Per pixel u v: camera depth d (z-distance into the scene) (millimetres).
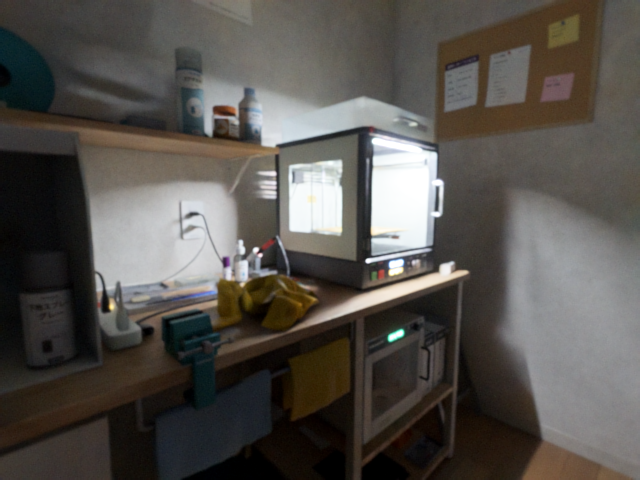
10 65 709
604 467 1228
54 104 818
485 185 1456
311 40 1349
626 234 1140
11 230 653
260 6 1179
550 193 1287
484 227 1473
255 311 668
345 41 1481
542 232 1317
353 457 837
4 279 652
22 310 455
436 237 1639
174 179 1029
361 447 908
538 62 1274
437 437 1381
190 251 1083
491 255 1461
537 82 1281
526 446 1332
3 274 650
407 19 1657
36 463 381
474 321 1538
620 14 1108
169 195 1023
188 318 520
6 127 432
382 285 971
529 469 1217
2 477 362
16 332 598
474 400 1529
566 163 1244
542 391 1361
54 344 466
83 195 464
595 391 1236
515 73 1331
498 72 1374
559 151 1256
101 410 417
